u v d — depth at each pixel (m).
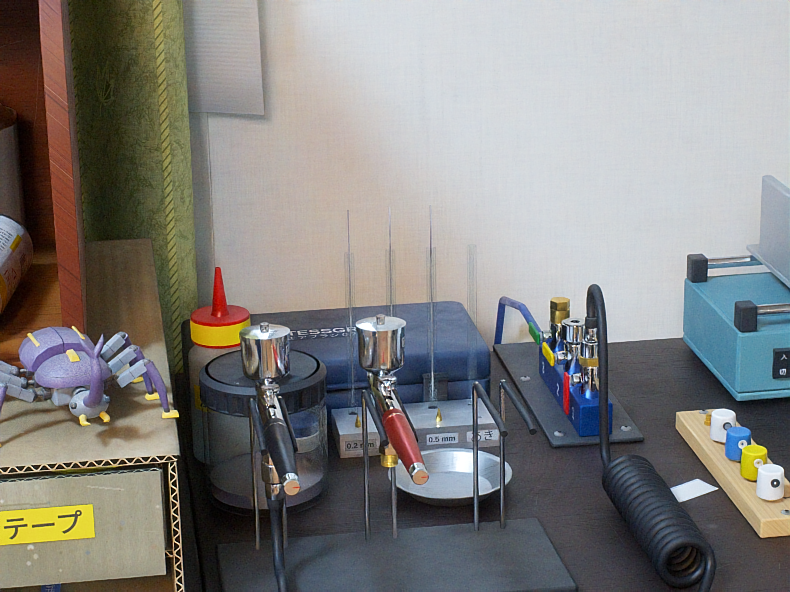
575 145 1.515
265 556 1.074
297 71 1.463
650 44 1.499
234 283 1.507
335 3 1.451
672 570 1.054
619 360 1.381
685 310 1.393
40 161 1.292
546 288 1.549
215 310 1.198
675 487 1.172
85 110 1.396
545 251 1.539
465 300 1.541
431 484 1.182
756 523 1.109
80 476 0.961
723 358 1.312
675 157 1.531
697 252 1.559
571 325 1.272
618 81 1.504
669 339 1.420
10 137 1.226
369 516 1.089
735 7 1.500
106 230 1.409
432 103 1.487
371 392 1.050
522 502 1.156
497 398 1.316
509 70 1.488
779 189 1.313
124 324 1.155
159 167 1.365
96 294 1.209
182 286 1.399
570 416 1.261
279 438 0.973
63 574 0.975
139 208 1.374
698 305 1.360
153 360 1.096
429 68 1.478
